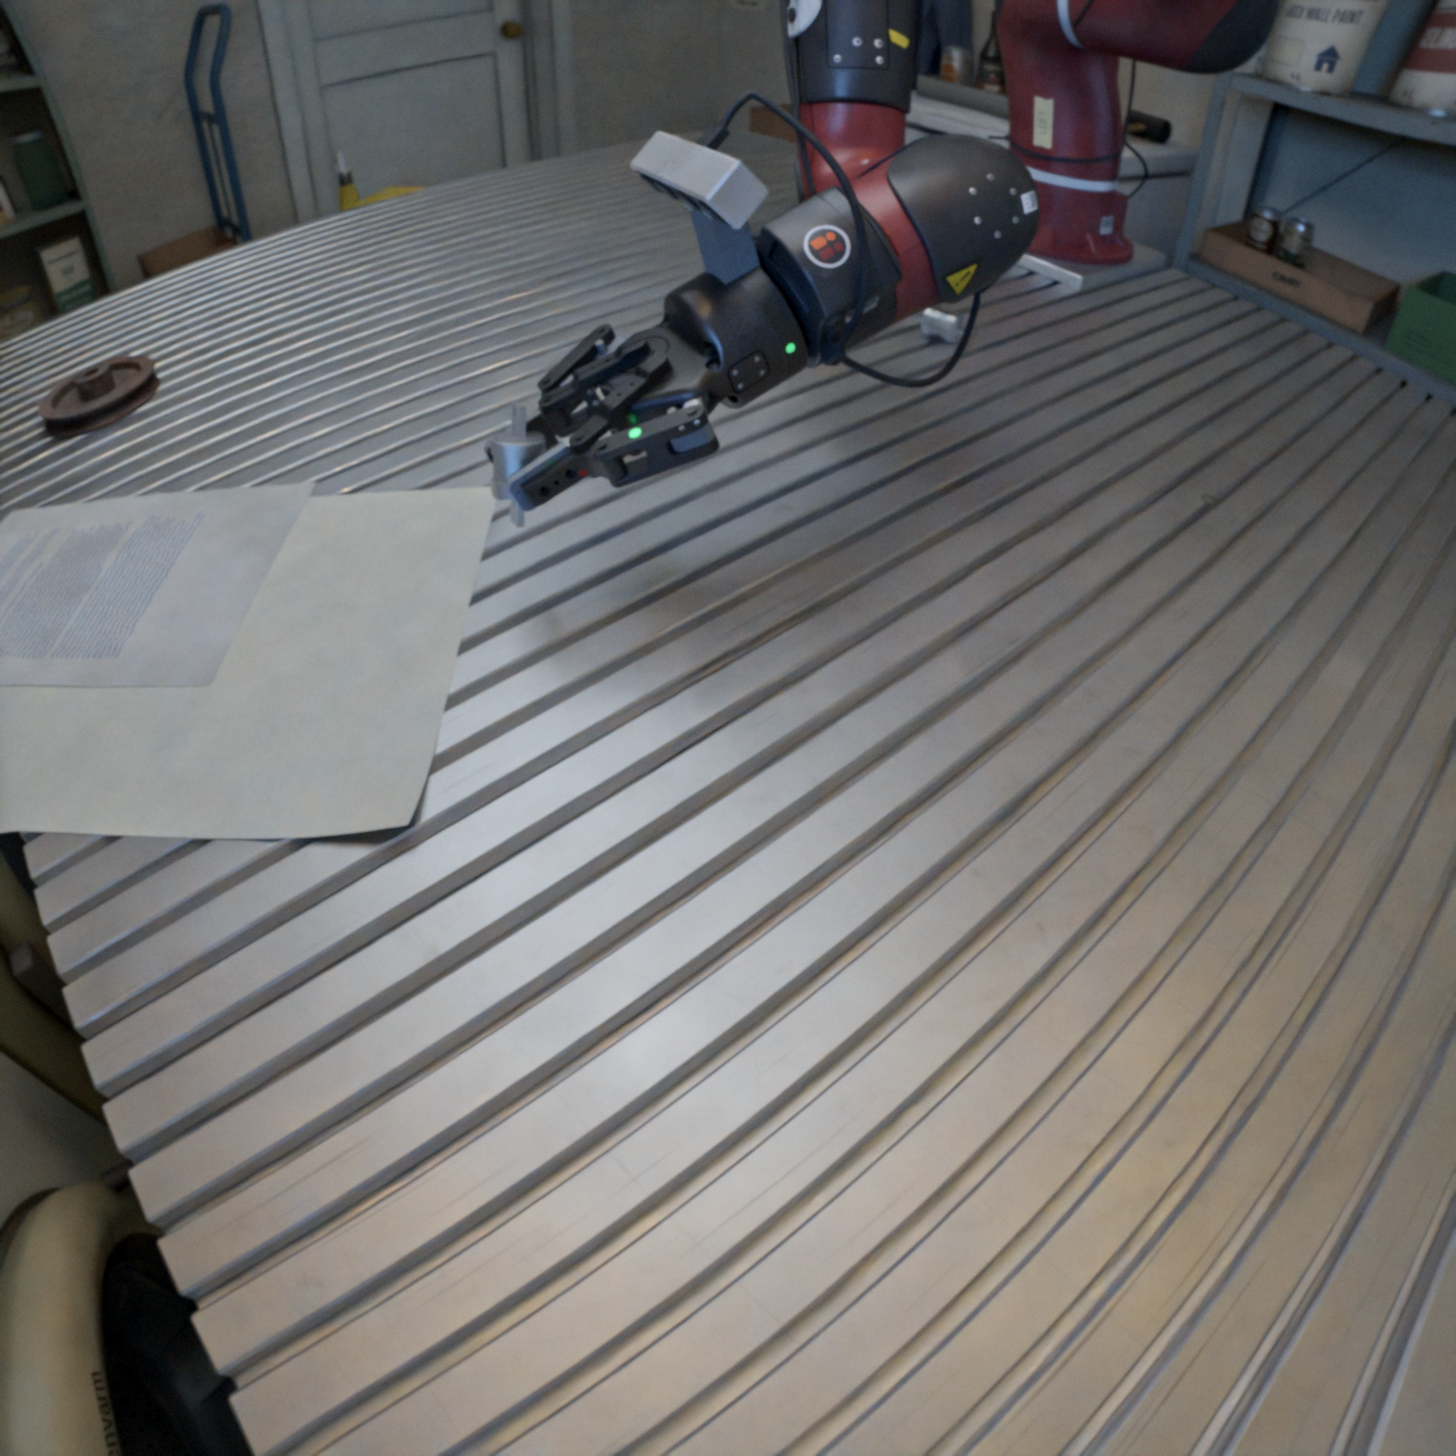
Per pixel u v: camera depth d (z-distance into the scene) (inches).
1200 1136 12.14
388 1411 9.55
